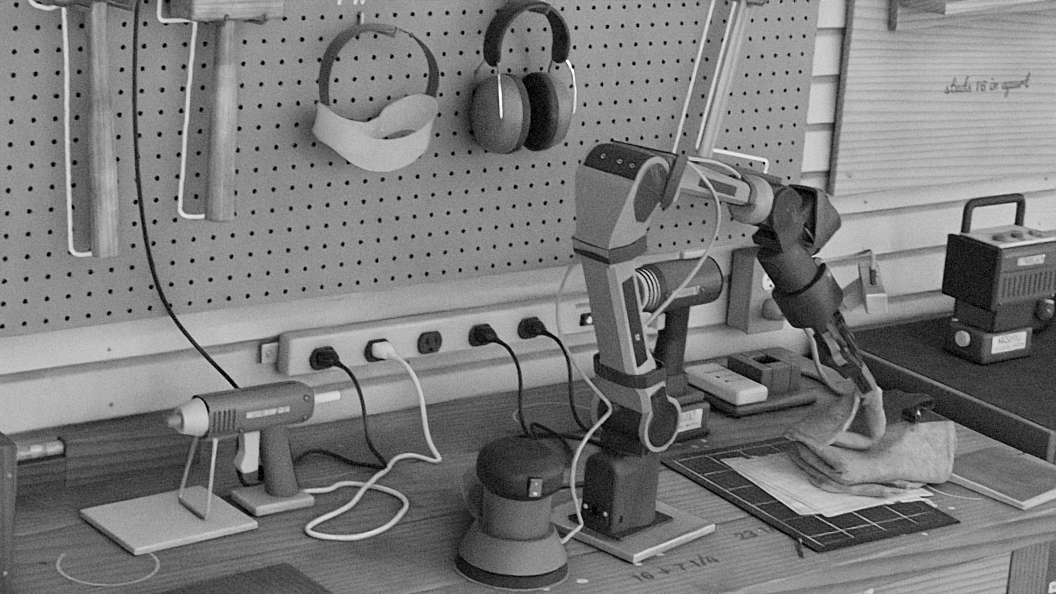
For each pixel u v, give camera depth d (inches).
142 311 98.28
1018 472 107.56
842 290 102.89
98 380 99.05
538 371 114.96
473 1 106.26
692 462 105.32
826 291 101.57
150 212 97.56
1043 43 133.73
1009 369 122.03
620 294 92.18
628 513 95.27
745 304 121.02
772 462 106.01
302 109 101.43
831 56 123.78
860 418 106.31
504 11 105.59
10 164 92.99
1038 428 112.72
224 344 102.59
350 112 103.10
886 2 124.56
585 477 95.45
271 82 100.13
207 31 97.59
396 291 108.28
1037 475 107.39
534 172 110.62
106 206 93.89
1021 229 124.96
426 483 100.05
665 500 100.52
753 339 124.34
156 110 96.77
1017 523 102.28
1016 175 134.56
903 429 112.99
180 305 99.43
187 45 97.11
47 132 93.76
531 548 89.84
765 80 119.33
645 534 95.34
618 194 90.89
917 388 119.29
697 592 90.85
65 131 94.27
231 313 102.63
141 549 89.59
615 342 93.40
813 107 123.68
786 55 119.94
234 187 97.50
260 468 96.35
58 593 85.55
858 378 103.67
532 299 113.53
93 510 92.89
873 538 97.94
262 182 100.86
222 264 100.38
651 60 114.00
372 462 101.97
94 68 92.57
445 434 106.43
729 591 91.27
